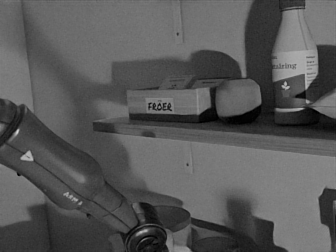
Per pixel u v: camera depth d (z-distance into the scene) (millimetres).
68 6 1418
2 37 1623
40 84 1640
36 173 445
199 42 1024
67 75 1486
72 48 1437
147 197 1258
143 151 1240
